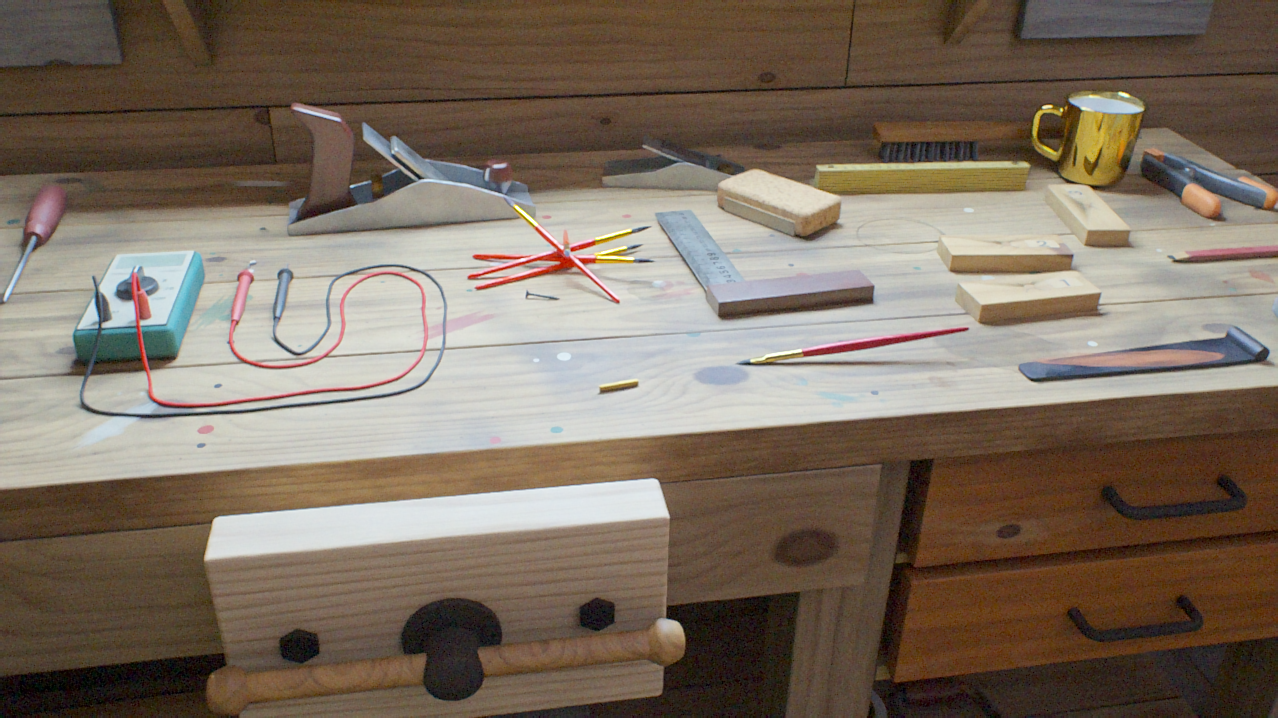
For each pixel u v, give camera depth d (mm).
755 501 886
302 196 1220
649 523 756
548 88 1335
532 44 1306
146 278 957
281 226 1151
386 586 744
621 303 1020
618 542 759
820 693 1071
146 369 880
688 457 854
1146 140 1433
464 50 1296
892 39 1377
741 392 893
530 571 759
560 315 998
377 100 1308
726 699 1479
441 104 1323
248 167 1291
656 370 919
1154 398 904
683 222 1158
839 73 1388
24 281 1034
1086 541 1003
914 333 937
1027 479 953
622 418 857
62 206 1138
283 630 748
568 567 763
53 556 800
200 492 796
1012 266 1090
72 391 875
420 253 1102
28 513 781
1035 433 901
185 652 864
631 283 1055
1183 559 1036
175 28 1231
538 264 1089
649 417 859
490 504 764
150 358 914
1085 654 1079
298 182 1255
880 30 1369
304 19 1249
